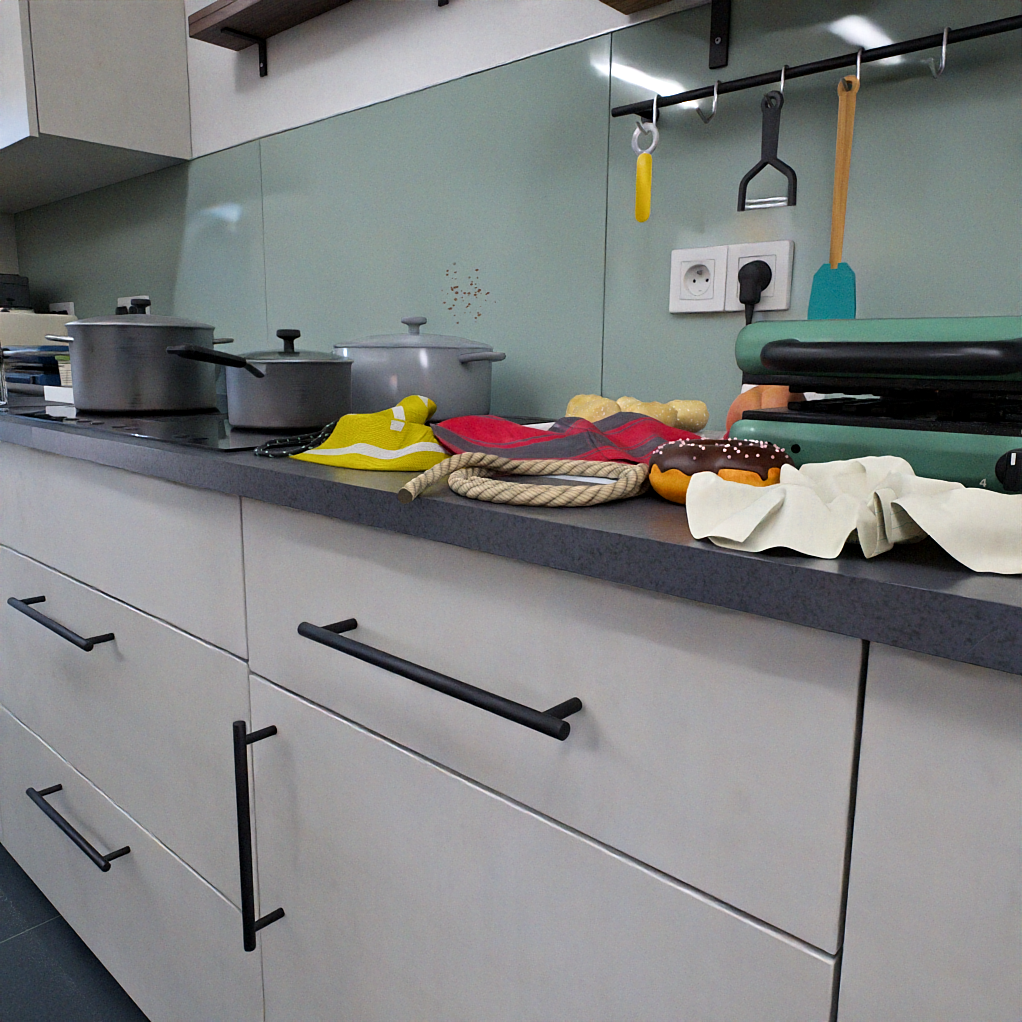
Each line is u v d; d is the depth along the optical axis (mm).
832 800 440
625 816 536
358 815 742
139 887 1116
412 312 1491
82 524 1098
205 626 897
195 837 978
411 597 655
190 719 949
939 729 399
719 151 1064
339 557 715
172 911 1050
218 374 1851
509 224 1314
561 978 593
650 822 523
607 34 1153
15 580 1313
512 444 836
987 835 390
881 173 937
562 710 535
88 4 1747
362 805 736
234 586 844
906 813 414
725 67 1045
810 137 985
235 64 1786
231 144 1834
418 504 606
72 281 2485
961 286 897
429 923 691
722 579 446
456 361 1172
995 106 856
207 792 942
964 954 404
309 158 1639
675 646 494
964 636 368
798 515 439
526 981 619
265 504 785
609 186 1181
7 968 1383
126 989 1197
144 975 1142
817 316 928
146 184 2102
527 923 610
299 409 1043
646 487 613
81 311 2467
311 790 791
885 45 919
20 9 1659
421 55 1410
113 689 1094
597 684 538
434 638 643
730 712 475
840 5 945
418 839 687
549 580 556
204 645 904
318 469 740
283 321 1767
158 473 884
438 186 1409
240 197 1821
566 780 567
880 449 590
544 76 1234
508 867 617
